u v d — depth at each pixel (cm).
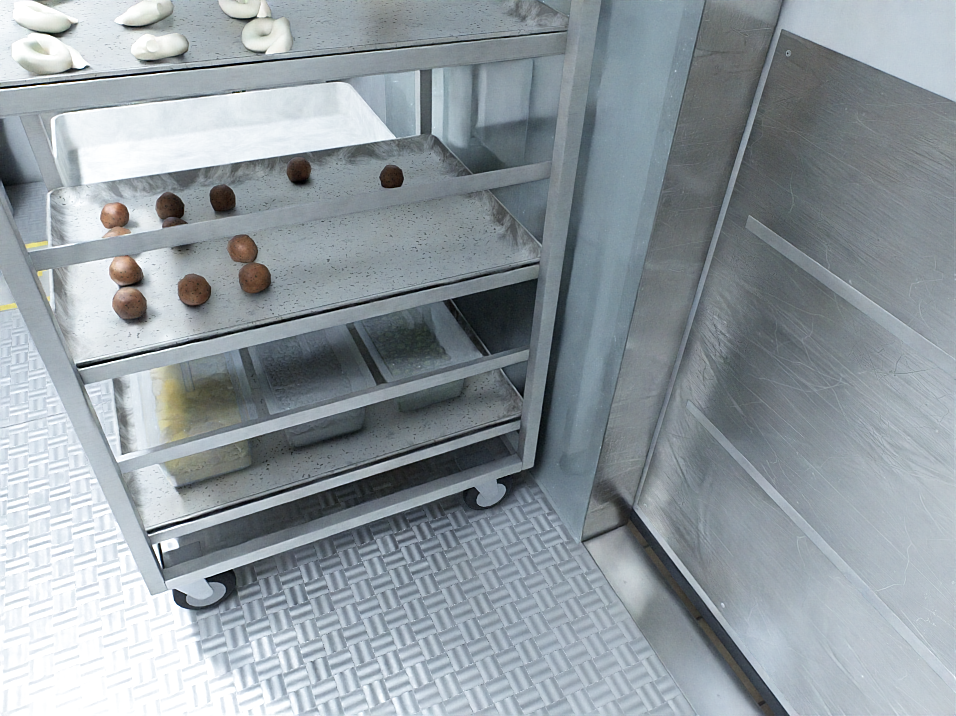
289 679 113.1
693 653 119.4
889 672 88.4
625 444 120.6
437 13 94.0
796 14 77.7
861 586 88.9
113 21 85.5
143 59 75.1
